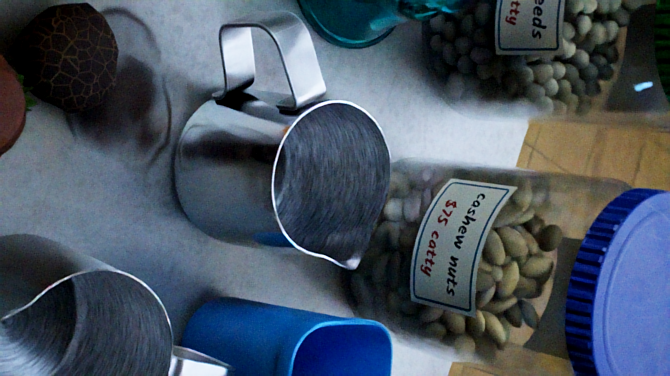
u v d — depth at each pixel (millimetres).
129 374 418
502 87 567
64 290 450
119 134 461
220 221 462
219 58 494
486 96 585
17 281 370
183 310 496
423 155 602
